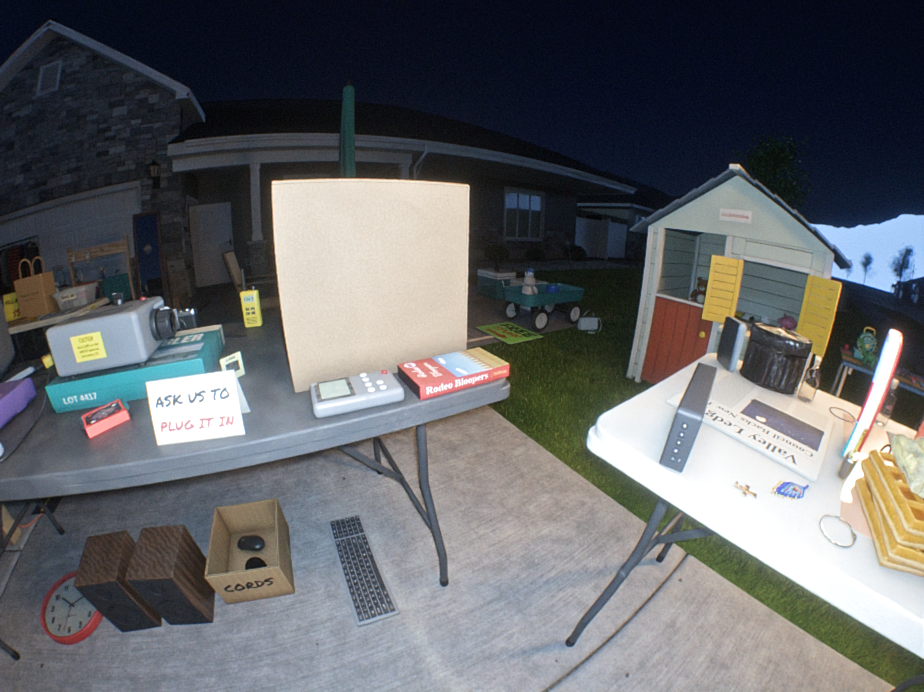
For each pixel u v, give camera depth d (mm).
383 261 557
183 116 4393
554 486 1278
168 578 498
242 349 729
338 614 719
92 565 419
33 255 2810
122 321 408
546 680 546
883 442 277
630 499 1135
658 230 1865
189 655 462
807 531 203
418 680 555
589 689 502
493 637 680
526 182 10765
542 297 3240
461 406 571
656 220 1887
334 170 7714
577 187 10900
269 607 692
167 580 495
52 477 224
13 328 921
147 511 893
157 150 4189
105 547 488
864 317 5281
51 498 705
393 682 544
